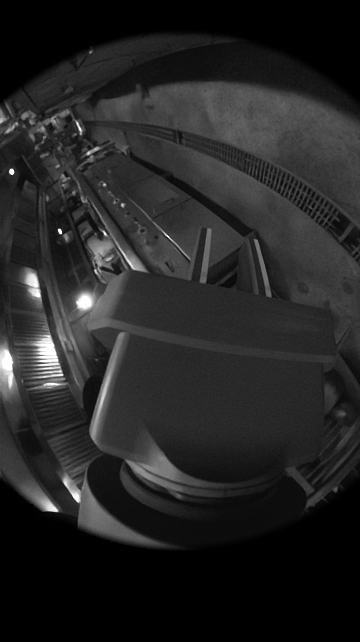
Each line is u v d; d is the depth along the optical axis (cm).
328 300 80.7
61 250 772.9
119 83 85.4
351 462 33.9
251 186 85.1
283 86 28.0
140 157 176.7
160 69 53.0
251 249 10.3
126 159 165.8
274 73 25.0
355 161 29.8
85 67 22.4
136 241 109.0
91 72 32.1
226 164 88.1
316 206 58.5
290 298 114.4
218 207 126.4
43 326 183.3
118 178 146.2
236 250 96.4
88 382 146.6
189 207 114.1
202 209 111.9
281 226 85.5
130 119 127.0
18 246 218.6
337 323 80.6
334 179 42.5
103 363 528.1
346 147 29.2
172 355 5.2
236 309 6.0
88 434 128.2
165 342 5.4
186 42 18.3
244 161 76.1
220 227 103.6
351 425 54.6
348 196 41.4
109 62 26.5
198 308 5.9
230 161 84.0
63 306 234.5
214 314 5.8
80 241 284.8
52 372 151.6
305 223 69.7
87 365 198.4
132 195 128.8
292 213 73.2
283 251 95.8
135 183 137.1
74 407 142.0
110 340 7.1
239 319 5.8
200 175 116.5
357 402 56.6
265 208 87.5
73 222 314.7
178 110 78.6
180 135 109.4
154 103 86.2
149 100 86.3
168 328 5.4
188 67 43.6
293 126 40.4
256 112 47.3
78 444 110.2
